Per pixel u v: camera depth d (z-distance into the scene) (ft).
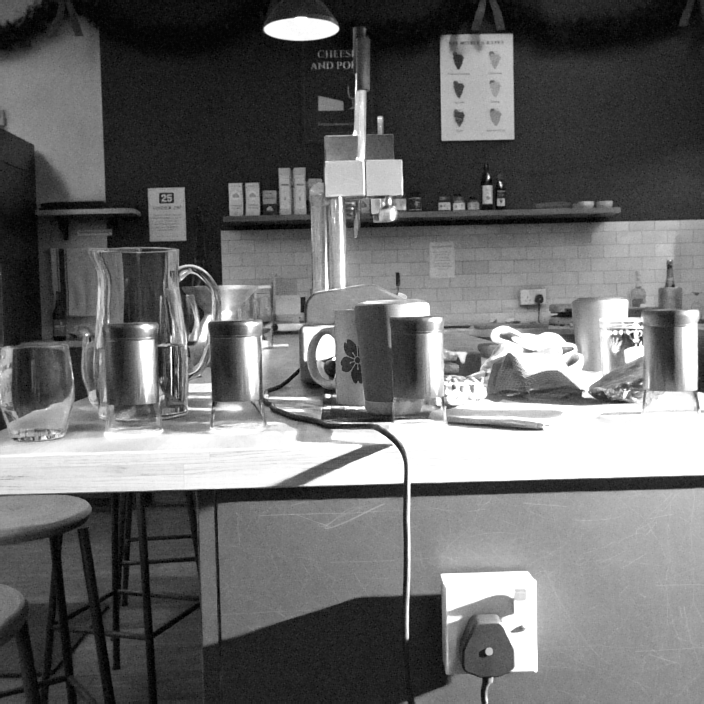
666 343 3.105
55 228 16.879
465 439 2.897
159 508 15.883
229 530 2.878
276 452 2.836
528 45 16.898
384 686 2.916
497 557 2.902
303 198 16.374
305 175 16.931
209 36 16.319
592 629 2.921
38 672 8.759
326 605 2.898
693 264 17.143
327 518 2.883
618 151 17.037
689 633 2.929
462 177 16.998
